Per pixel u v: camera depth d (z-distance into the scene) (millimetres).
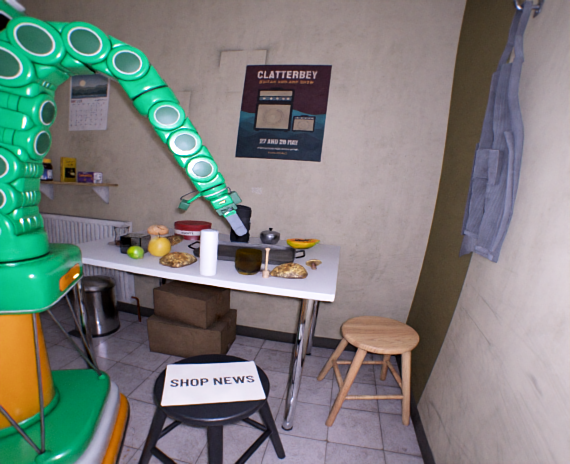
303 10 1247
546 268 523
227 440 901
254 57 1338
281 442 831
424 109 1264
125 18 1398
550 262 514
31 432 644
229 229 1556
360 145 1354
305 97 1344
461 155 1069
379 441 936
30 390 649
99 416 735
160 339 1381
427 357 1071
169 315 1390
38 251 600
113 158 1590
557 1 585
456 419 727
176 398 626
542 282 527
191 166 653
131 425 916
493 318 681
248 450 711
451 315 948
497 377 601
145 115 600
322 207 1449
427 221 1375
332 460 849
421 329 1228
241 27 1313
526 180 629
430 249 1332
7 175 521
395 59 1233
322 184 1425
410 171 1340
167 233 1424
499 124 692
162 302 1385
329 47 1269
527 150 633
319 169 1412
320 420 1034
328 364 1250
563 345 445
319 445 908
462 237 981
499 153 682
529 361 515
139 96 563
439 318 1051
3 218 526
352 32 1235
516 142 622
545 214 549
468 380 722
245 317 1657
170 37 1382
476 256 849
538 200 577
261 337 1669
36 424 666
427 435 875
